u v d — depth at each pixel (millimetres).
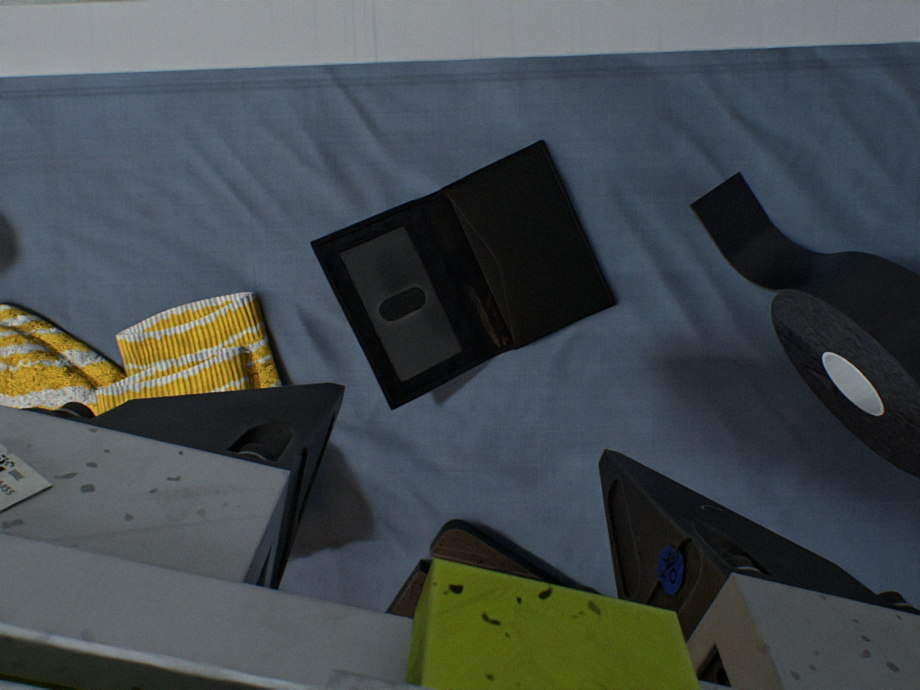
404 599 275
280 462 95
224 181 270
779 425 275
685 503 130
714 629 95
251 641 65
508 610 64
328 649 66
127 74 267
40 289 277
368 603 287
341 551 285
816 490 277
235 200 271
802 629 88
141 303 276
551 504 280
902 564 279
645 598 119
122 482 80
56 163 271
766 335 271
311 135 268
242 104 267
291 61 268
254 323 270
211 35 268
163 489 80
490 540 279
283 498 89
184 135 269
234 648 64
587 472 279
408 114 266
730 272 269
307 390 141
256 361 269
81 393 265
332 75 265
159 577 68
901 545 278
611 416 276
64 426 86
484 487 280
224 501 81
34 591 63
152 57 269
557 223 265
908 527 277
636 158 265
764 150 264
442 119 266
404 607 276
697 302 270
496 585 66
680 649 65
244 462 88
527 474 279
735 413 275
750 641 86
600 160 266
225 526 78
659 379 274
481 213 264
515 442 278
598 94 263
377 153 268
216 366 261
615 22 263
